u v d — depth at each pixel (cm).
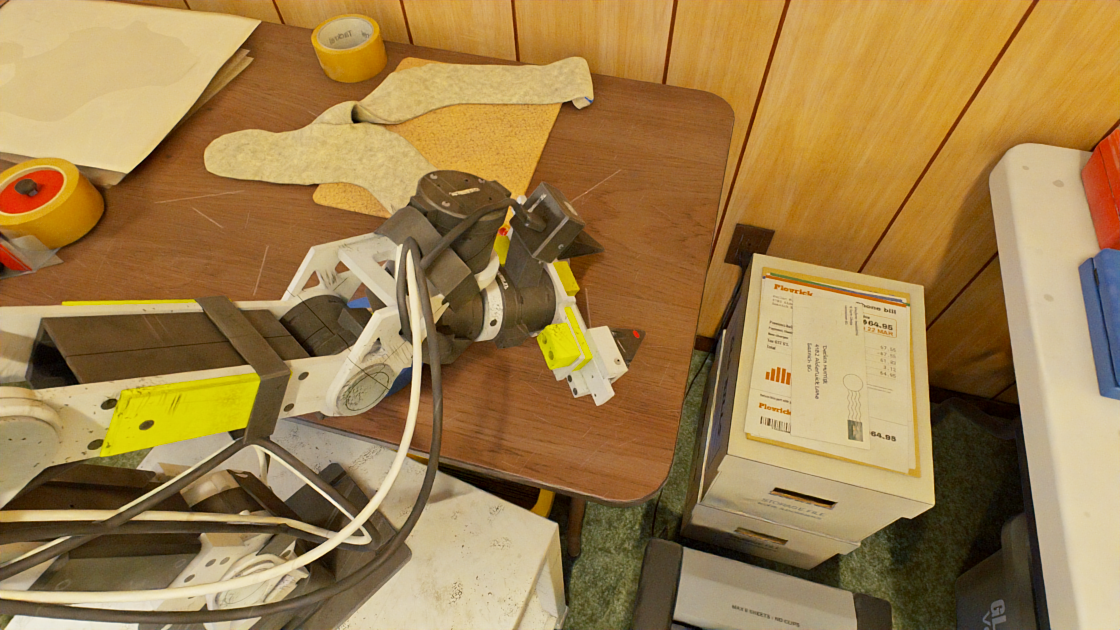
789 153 96.6
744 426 86.4
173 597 28.7
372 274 39.4
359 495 60.2
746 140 97.0
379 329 37.0
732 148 98.7
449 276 39.7
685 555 86.5
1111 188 71.3
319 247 39.5
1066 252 72.0
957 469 133.1
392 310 37.1
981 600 109.2
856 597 83.2
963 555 123.6
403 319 37.2
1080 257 71.6
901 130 88.2
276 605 29.6
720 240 117.0
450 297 40.4
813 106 88.8
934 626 116.9
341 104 80.0
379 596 56.2
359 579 31.1
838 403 87.3
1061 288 69.3
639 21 85.1
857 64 82.0
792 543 111.4
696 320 67.7
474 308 46.0
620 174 79.9
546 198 44.8
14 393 23.9
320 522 58.9
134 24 96.6
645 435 60.6
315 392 37.3
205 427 31.5
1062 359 64.5
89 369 27.3
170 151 83.4
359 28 92.7
